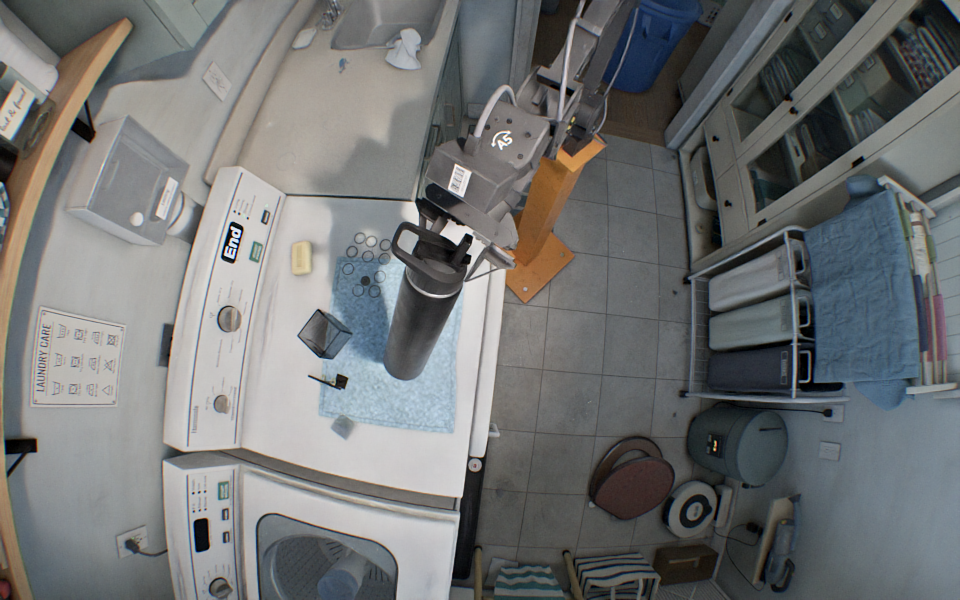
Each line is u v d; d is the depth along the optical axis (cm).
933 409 43.8
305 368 78.9
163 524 64.5
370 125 92.2
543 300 174.0
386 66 97.2
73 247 42.5
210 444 65.8
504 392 165.5
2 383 17.0
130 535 50.9
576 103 36.4
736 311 127.1
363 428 75.9
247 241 77.0
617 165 189.2
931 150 36.4
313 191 88.3
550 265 175.9
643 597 123.9
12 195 19.8
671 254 177.7
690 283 169.9
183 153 70.7
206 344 66.8
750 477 107.4
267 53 90.4
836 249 69.4
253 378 78.4
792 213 94.5
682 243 179.0
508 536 150.6
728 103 128.5
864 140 56.0
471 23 130.2
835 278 69.3
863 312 57.9
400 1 113.8
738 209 127.8
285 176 89.6
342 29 102.4
